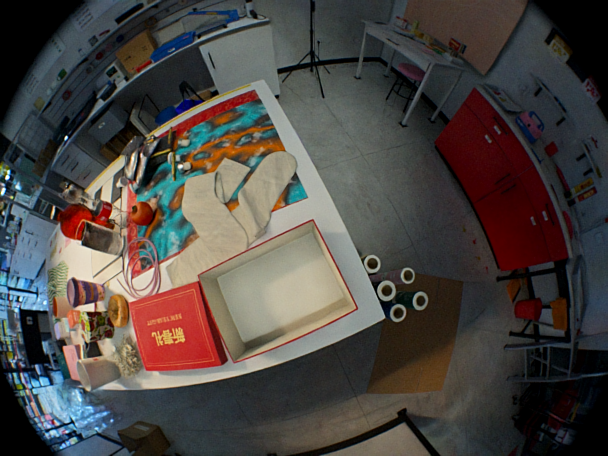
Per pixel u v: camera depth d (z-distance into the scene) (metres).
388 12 1.039
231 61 0.987
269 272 0.353
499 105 0.619
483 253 1.210
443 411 0.920
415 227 1.266
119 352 0.278
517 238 0.865
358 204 1.308
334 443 0.910
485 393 0.909
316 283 0.347
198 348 0.293
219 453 0.856
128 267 0.359
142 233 0.378
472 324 1.084
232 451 0.872
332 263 0.304
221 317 0.295
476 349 1.031
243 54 0.969
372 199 1.317
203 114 0.466
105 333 0.285
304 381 1.045
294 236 0.341
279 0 0.814
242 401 1.003
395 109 1.557
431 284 1.162
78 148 0.725
